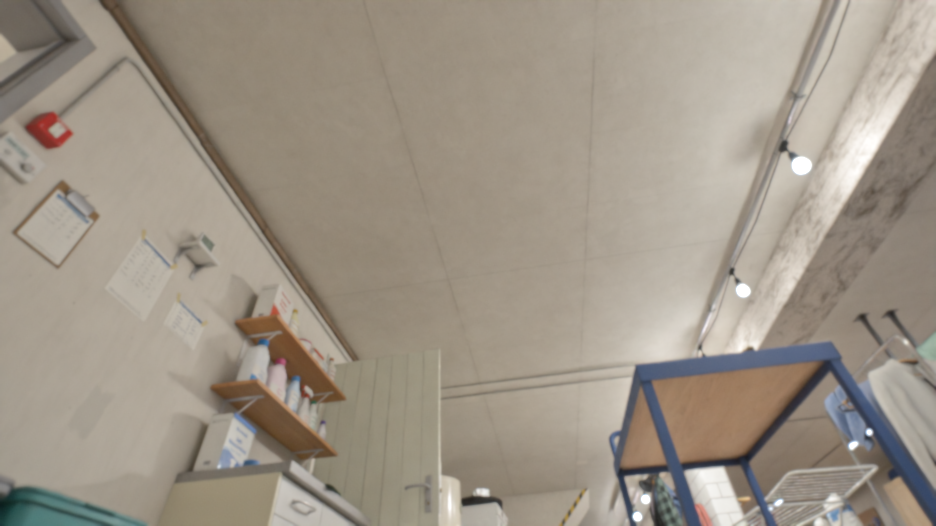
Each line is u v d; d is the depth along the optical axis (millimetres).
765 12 1961
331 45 1979
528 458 5961
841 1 1942
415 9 1888
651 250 3061
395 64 2053
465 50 2021
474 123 2292
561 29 1974
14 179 1358
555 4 1898
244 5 1847
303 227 2760
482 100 2202
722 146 2465
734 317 3712
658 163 2529
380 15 1898
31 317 1351
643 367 1173
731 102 2272
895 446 964
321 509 2020
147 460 1682
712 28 2000
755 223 2763
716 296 3372
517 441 5500
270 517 1637
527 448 5690
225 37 1934
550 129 2338
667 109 2284
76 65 1620
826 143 2471
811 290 2979
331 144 2343
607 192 2667
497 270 3139
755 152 2504
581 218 2812
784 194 2743
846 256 2739
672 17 1958
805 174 2636
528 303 3439
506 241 2932
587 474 6573
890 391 2379
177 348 1906
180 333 1934
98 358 1545
